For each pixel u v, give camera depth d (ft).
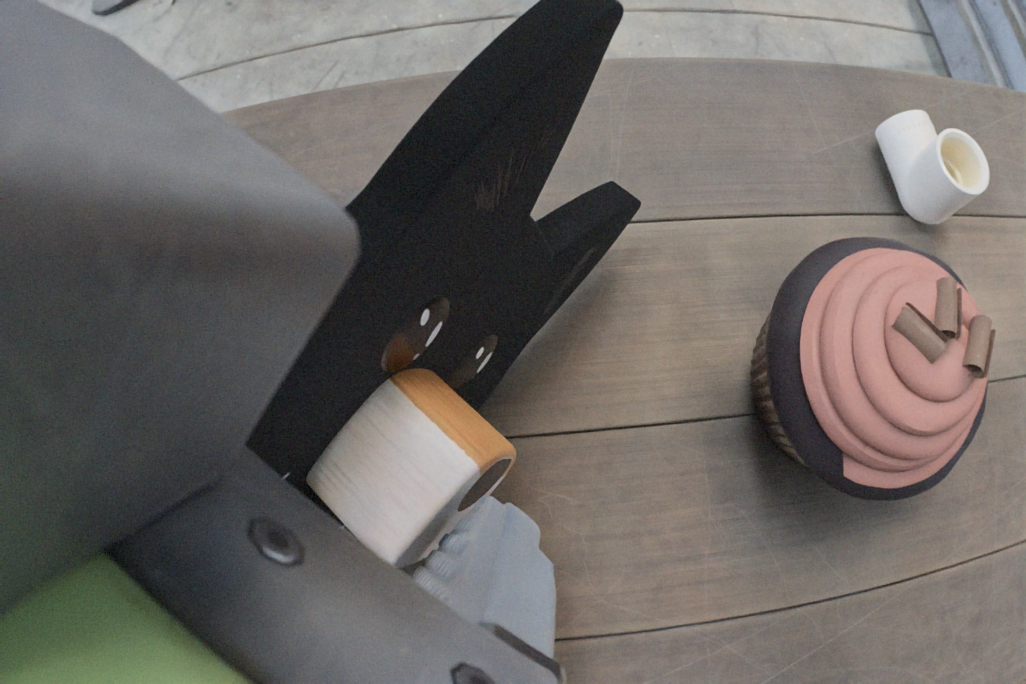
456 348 0.423
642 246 0.591
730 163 0.600
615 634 0.541
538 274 0.451
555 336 0.581
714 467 0.557
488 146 0.283
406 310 0.330
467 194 0.299
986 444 0.544
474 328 0.424
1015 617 0.509
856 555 0.536
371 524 0.350
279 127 0.629
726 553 0.545
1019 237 0.575
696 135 0.606
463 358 0.445
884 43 3.662
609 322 0.581
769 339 0.458
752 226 0.589
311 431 0.333
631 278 0.586
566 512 0.557
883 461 0.409
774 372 0.451
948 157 0.521
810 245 0.584
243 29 3.877
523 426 0.570
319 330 0.275
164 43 3.916
